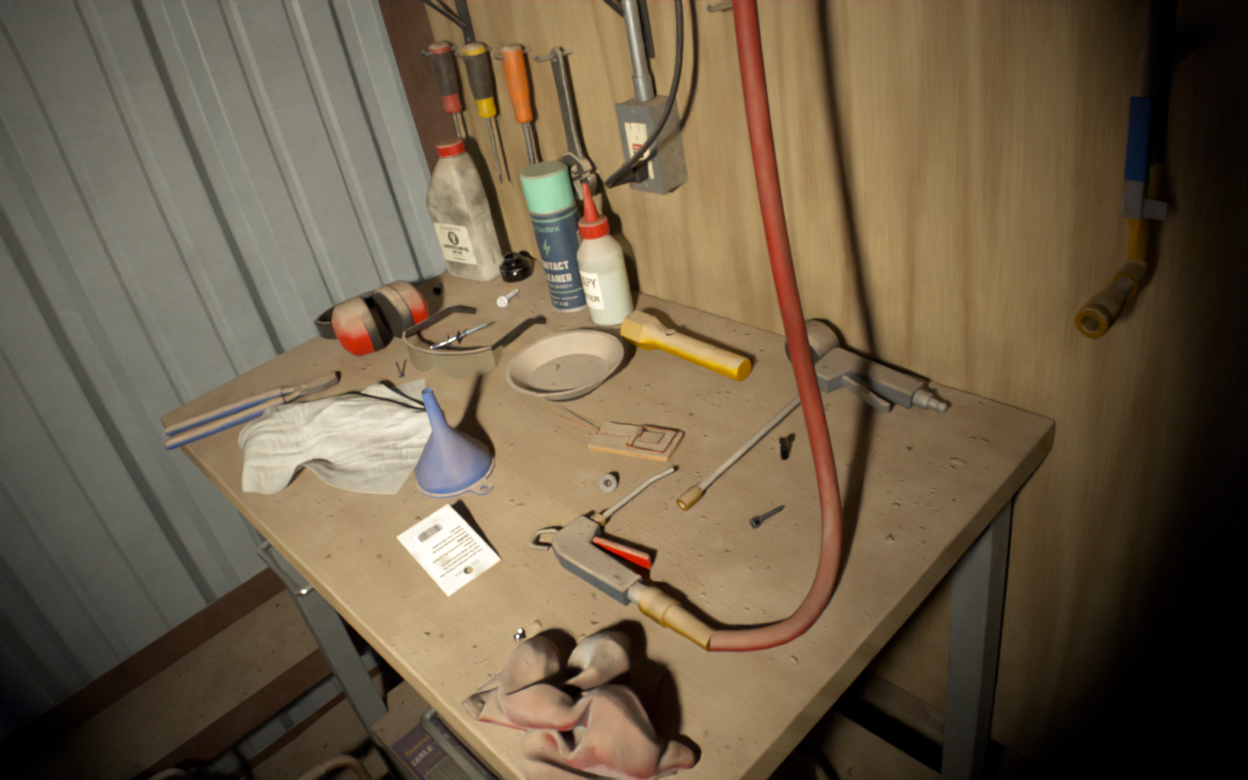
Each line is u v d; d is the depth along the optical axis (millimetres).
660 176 1047
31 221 1227
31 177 1186
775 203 637
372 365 1218
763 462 886
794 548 778
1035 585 993
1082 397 832
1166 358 748
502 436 1010
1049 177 750
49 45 1152
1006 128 757
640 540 821
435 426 926
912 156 840
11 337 1225
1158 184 625
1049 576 970
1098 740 1031
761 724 635
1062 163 735
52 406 1292
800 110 909
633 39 990
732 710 649
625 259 1260
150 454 1454
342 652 1444
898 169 859
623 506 867
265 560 1120
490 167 1404
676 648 707
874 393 939
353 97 1495
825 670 664
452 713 695
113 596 1438
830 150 907
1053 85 707
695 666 689
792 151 943
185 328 1408
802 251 1003
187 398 1447
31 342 1246
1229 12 583
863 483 834
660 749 597
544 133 1253
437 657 744
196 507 1511
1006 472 812
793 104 912
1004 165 776
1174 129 651
